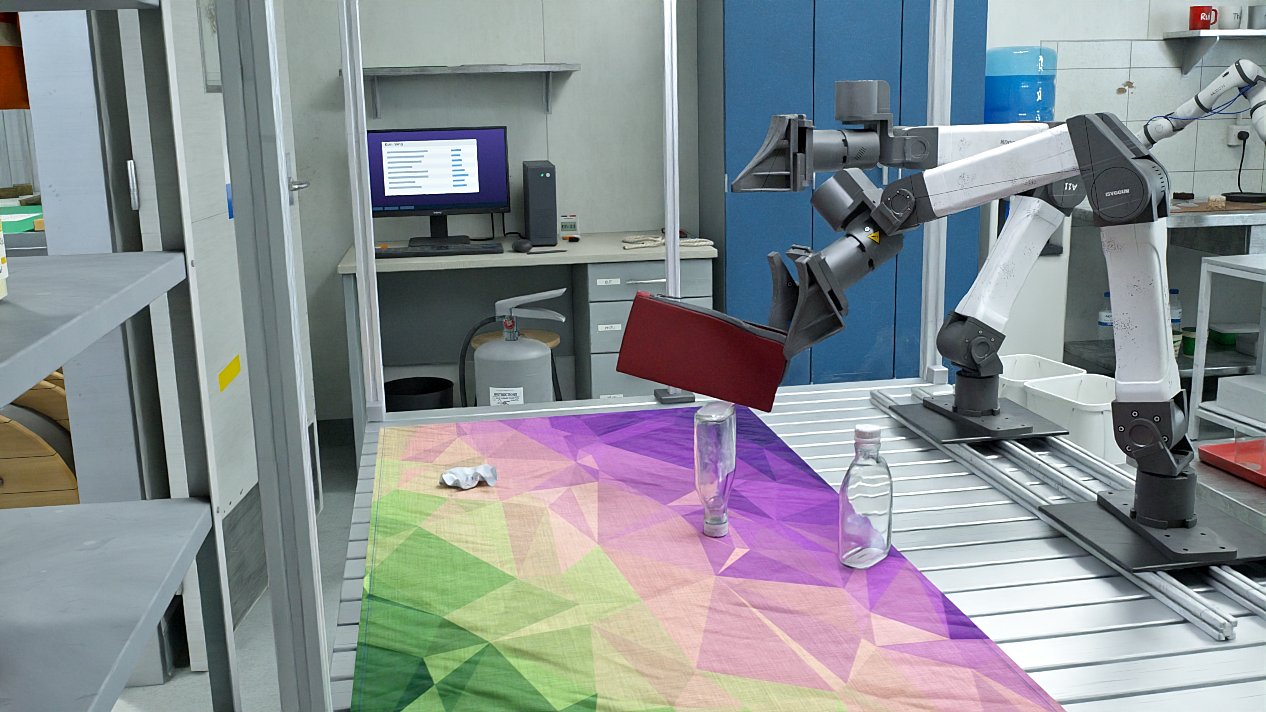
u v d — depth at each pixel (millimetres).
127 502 1435
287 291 726
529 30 4221
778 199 4017
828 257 1462
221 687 1510
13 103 2770
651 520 1474
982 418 1751
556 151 4325
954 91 4022
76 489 2800
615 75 4296
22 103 2811
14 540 1318
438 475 1665
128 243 2577
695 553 1366
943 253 2082
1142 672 1069
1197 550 1246
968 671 1077
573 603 1242
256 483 3079
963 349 1725
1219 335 4601
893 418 1895
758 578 1293
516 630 1183
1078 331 4762
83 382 2491
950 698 1031
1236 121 4647
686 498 1549
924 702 1026
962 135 1663
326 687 788
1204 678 1054
